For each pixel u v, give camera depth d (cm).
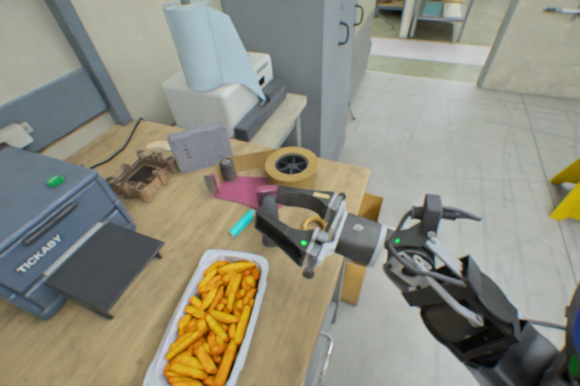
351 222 34.7
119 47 82.9
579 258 148.2
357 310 133.8
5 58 60.5
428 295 33.0
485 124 235.0
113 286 41.5
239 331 38.4
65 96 69.3
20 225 38.5
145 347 41.9
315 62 120.2
